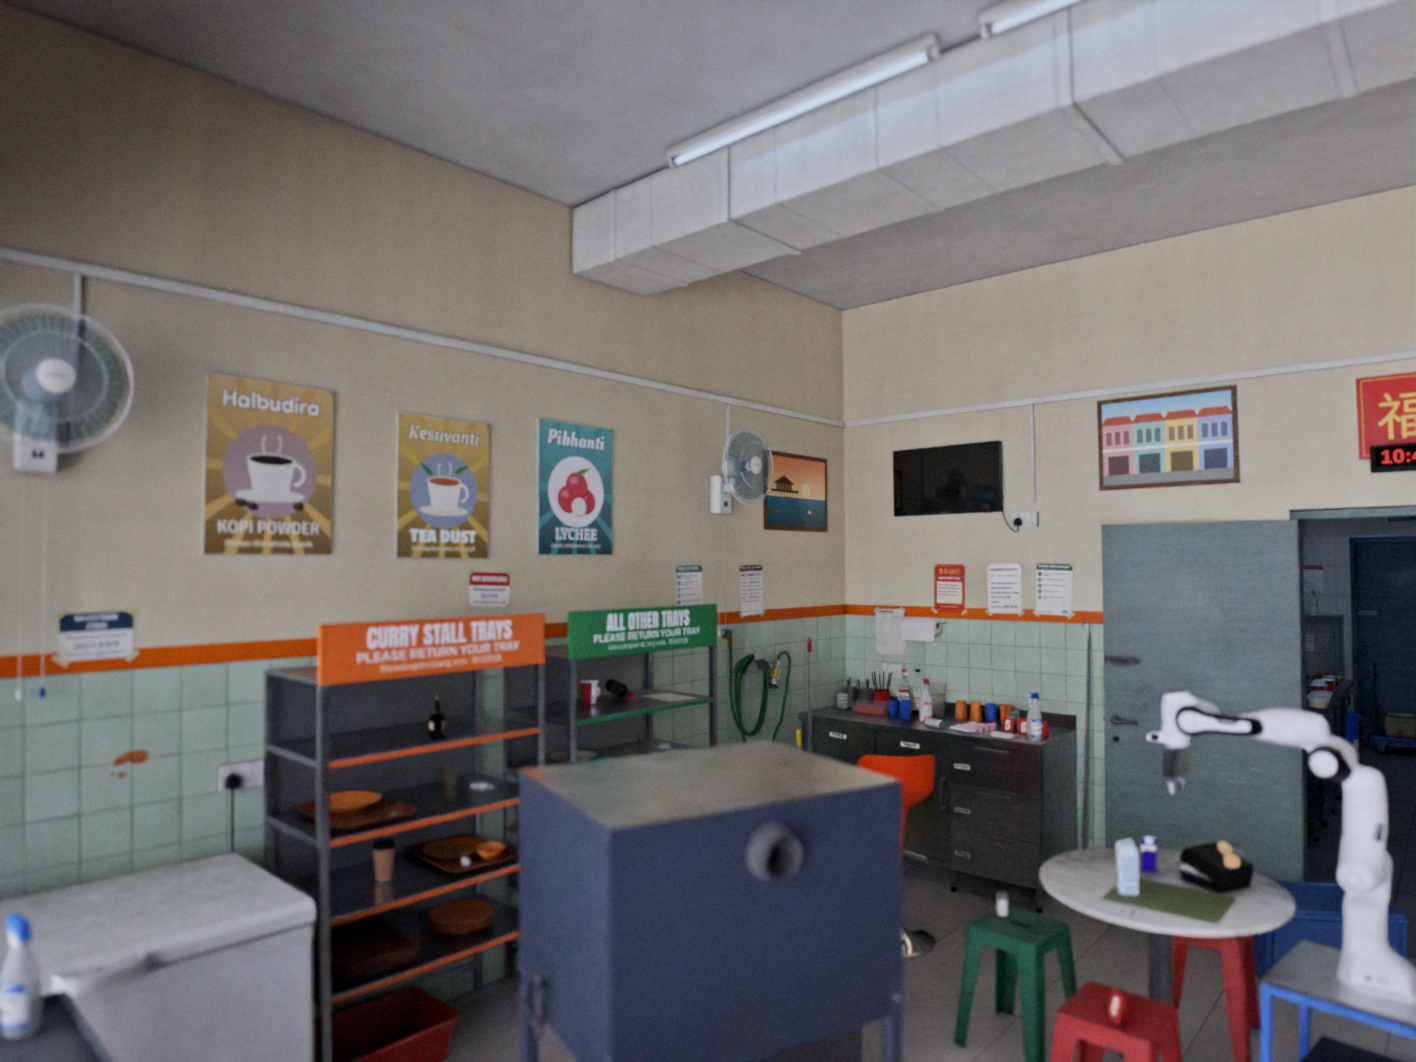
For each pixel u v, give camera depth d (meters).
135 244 2.862
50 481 2.669
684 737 4.765
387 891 3.074
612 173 3.906
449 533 3.720
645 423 4.621
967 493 5.347
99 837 2.730
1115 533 4.654
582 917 1.933
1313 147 3.594
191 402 2.985
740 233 3.741
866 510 5.896
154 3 2.627
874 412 5.874
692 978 1.892
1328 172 3.825
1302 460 4.223
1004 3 2.681
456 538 3.744
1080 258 4.978
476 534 3.819
